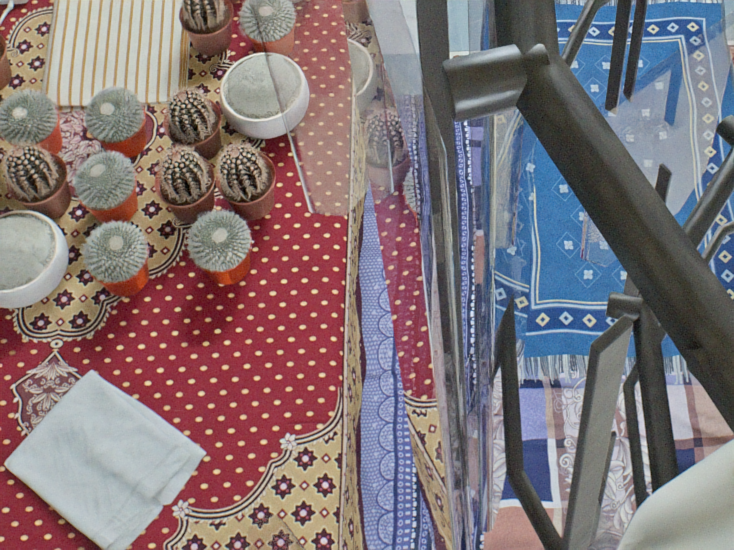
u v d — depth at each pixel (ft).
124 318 8.243
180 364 8.057
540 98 0.505
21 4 9.817
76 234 8.616
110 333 8.180
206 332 8.188
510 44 0.524
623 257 0.471
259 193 8.485
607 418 0.474
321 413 7.864
